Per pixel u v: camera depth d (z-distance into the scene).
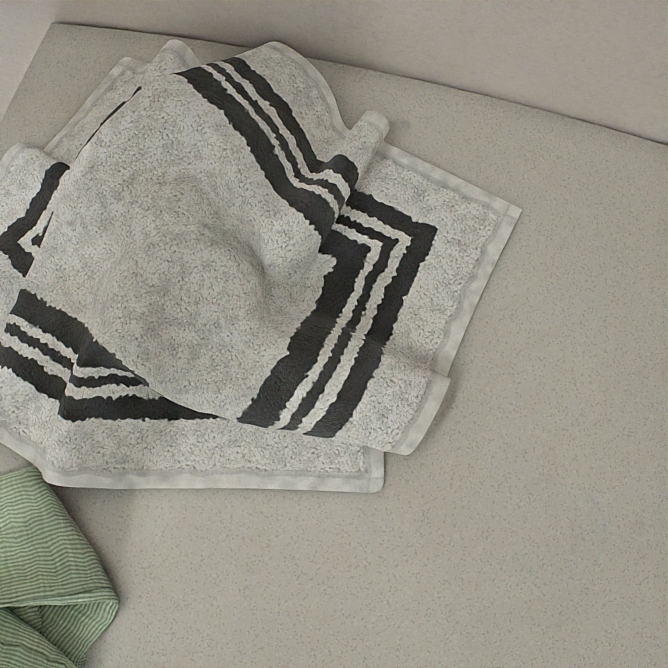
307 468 0.426
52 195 0.450
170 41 0.449
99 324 0.400
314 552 0.417
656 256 0.474
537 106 0.508
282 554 0.416
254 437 0.430
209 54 0.510
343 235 0.467
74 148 0.466
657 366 0.453
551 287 0.466
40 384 0.427
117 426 0.411
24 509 0.390
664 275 0.470
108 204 0.423
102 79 0.503
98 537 0.415
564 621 0.408
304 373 0.404
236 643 0.401
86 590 0.384
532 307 0.461
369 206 0.473
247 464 0.426
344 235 0.467
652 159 0.495
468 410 0.442
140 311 0.398
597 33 0.416
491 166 0.489
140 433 0.418
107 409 0.409
